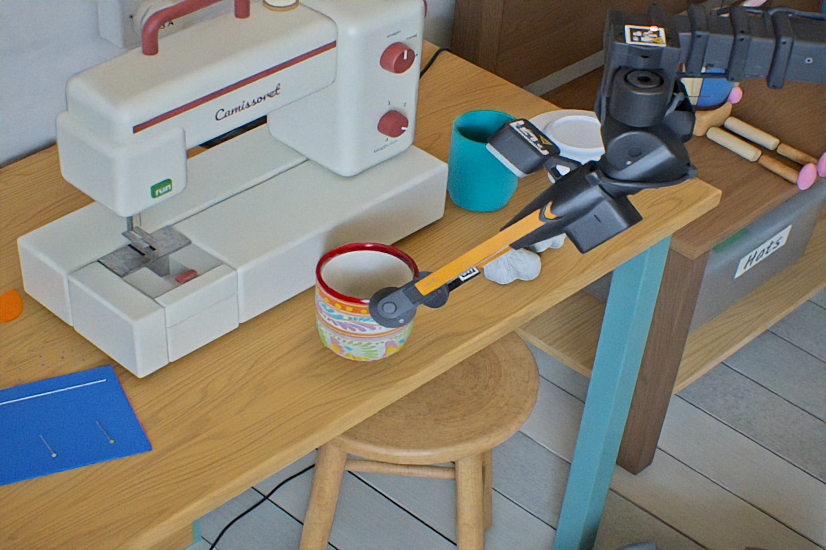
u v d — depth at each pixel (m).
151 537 1.313
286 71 1.412
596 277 1.621
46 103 1.719
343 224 1.524
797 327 2.642
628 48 1.257
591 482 2.051
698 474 2.368
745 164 2.176
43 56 1.674
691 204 1.698
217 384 1.448
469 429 1.808
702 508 2.313
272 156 1.590
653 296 1.830
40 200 1.648
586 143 1.670
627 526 2.280
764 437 2.435
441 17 2.140
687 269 2.051
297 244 1.490
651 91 1.241
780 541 2.267
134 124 1.315
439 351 1.498
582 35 2.272
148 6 1.668
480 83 1.862
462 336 1.516
